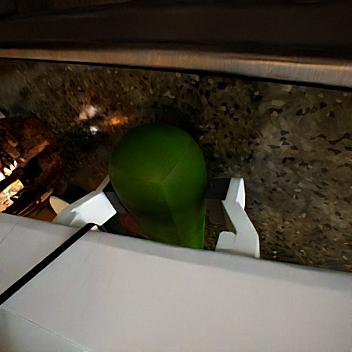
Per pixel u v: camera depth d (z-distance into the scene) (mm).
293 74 79
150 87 128
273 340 53
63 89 175
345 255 128
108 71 137
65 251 94
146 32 66
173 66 102
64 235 101
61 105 191
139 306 69
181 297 67
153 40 67
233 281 66
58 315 74
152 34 65
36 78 185
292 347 51
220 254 75
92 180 257
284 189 123
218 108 113
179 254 79
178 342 59
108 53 118
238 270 68
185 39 62
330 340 50
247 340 55
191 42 62
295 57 76
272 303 59
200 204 121
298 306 57
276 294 61
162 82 121
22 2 150
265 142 111
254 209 145
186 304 65
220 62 90
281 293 60
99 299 74
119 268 81
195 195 107
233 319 59
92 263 85
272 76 83
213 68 93
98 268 83
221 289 66
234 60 87
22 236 109
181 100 122
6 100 247
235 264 70
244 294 63
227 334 57
